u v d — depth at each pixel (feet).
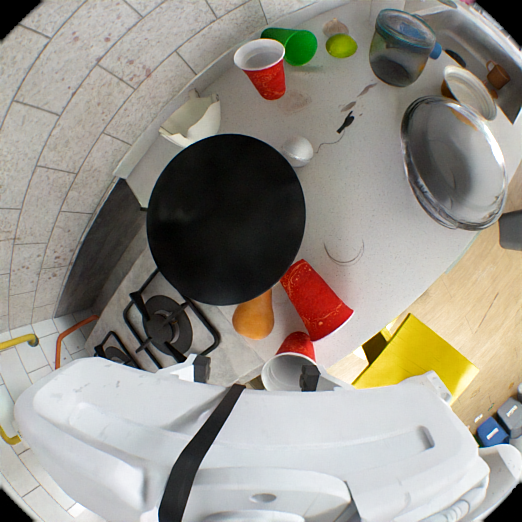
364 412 0.247
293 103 1.069
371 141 0.987
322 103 1.027
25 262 1.063
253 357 1.399
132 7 0.369
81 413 0.173
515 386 2.475
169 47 0.738
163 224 0.392
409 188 0.961
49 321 1.779
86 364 0.267
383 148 0.974
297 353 0.836
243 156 0.342
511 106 0.686
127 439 0.165
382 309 1.060
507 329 2.723
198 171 0.365
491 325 2.904
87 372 0.250
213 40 0.848
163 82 0.947
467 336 3.125
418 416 0.213
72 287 1.827
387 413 0.236
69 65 0.435
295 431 0.218
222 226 0.361
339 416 0.244
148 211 0.401
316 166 1.083
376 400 0.273
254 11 0.736
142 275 1.577
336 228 1.090
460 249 0.901
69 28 0.254
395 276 1.028
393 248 1.019
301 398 0.291
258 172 0.338
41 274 1.309
